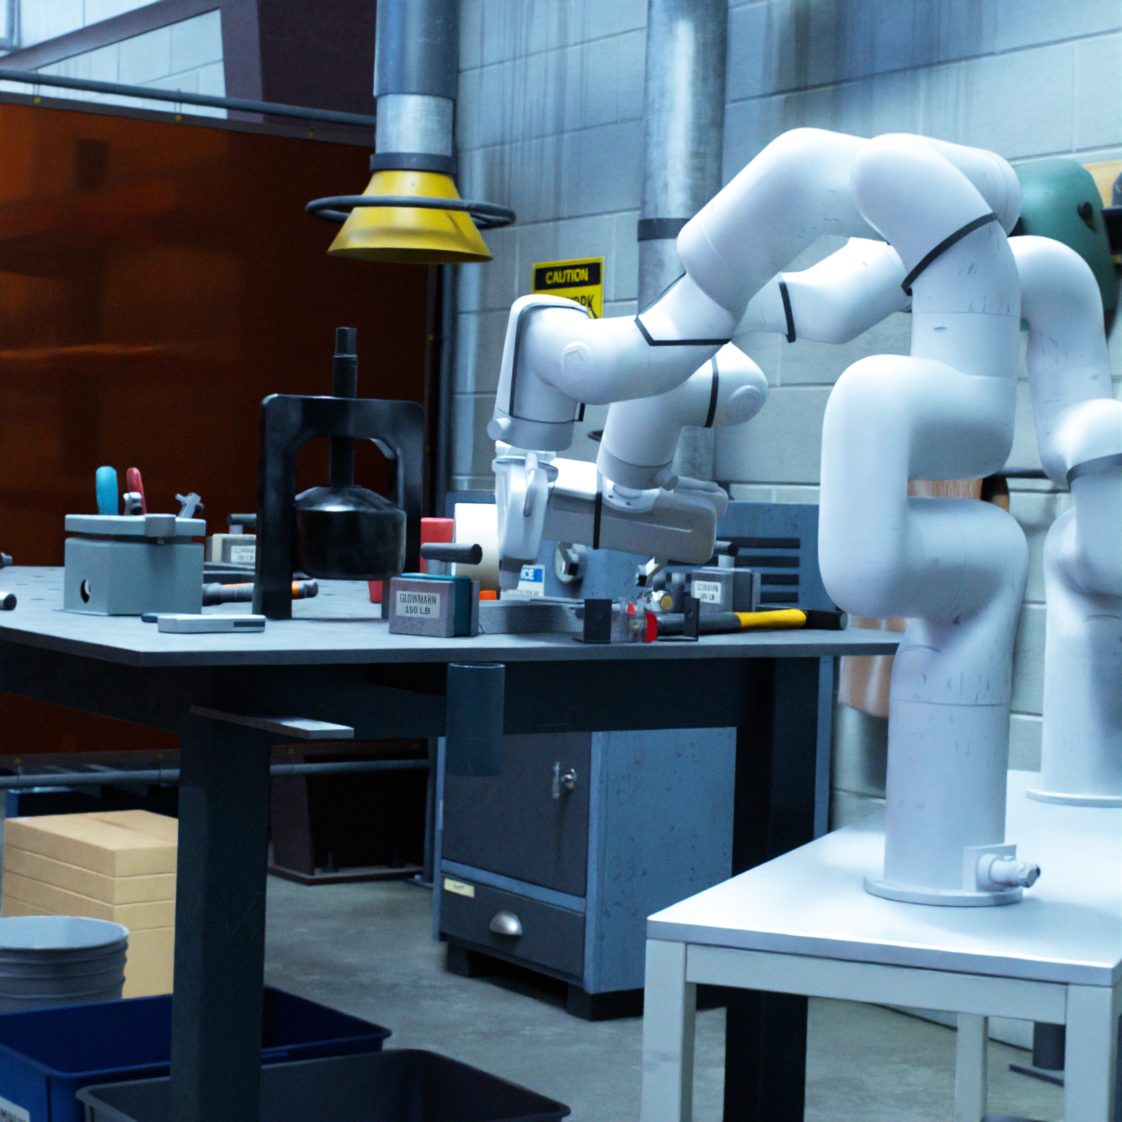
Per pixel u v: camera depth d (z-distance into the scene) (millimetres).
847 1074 4163
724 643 2196
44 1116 2519
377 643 2039
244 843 2045
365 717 2135
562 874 4548
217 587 2513
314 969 4901
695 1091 4010
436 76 4495
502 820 4725
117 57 7859
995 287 1867
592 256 5577
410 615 2163
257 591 2346
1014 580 1883
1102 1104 1646
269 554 2344
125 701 2228
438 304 6124
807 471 4921
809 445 4917
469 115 6037
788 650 2229
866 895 1895
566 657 2090
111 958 3555
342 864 6090
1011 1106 3981
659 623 2241
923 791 1875
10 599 2328
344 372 2373
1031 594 4390
